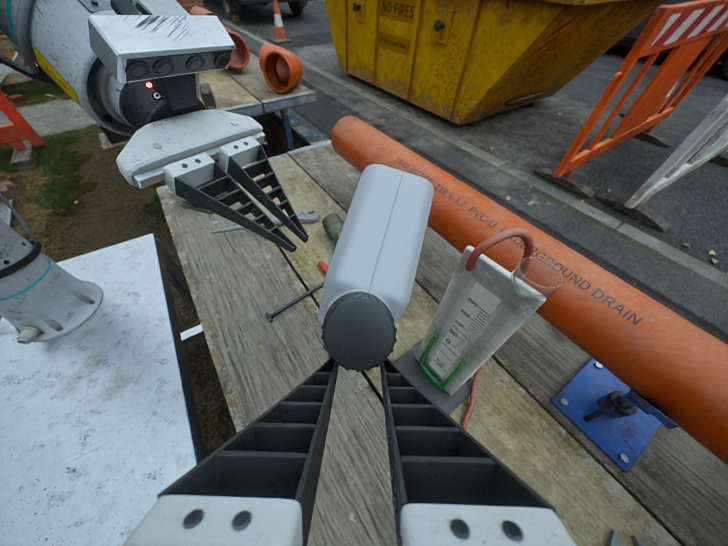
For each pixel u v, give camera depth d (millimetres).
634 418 441
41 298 530
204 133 242
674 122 2888
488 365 503
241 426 435
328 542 351
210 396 1082
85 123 2716
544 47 1988
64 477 423
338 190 862
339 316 139
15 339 570
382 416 446
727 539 357
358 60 3393
